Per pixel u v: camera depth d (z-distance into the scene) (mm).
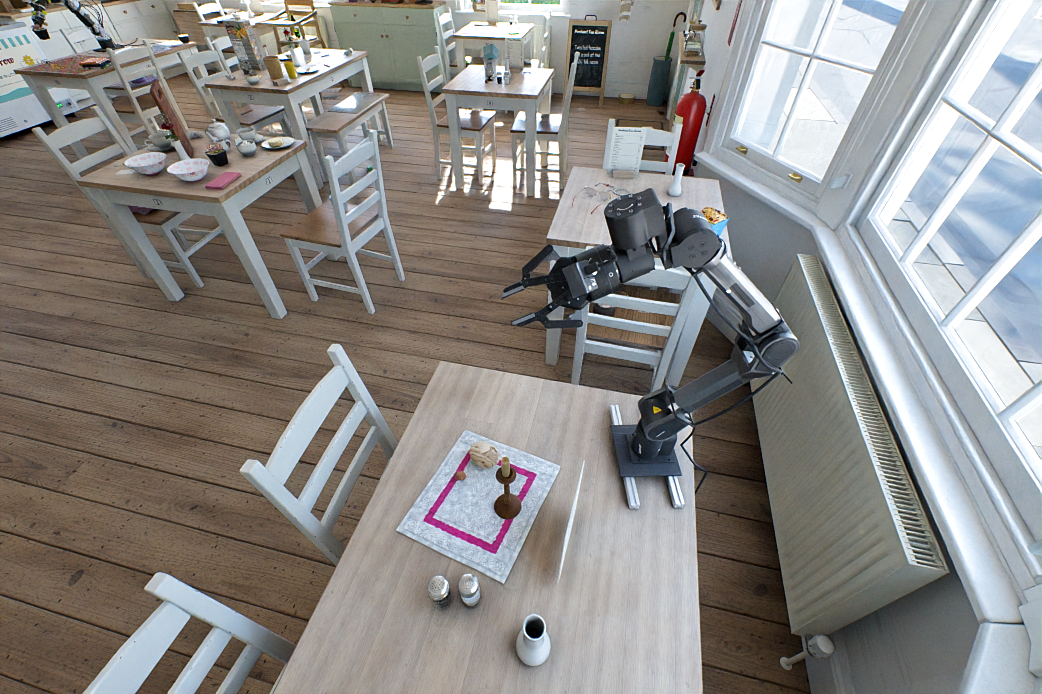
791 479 1468
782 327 737
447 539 912
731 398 2127
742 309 712
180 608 761
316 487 1061
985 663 732
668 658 771
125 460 1899
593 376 2229
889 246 1425
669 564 881
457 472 999
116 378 2229
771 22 1789
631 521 942
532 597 840
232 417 2057
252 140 2324
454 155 3500
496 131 4638
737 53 1917
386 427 1335
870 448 1106
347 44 5421
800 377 1534
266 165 2237
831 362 1339
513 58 3413
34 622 1470
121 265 2930
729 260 662
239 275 2845
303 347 2381
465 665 765
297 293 2713
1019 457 885
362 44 5382
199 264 2934
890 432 1134
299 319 2542
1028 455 881
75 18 4967
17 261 2965
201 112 5089
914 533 955
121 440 1969
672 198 1975
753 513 1726
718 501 1761
